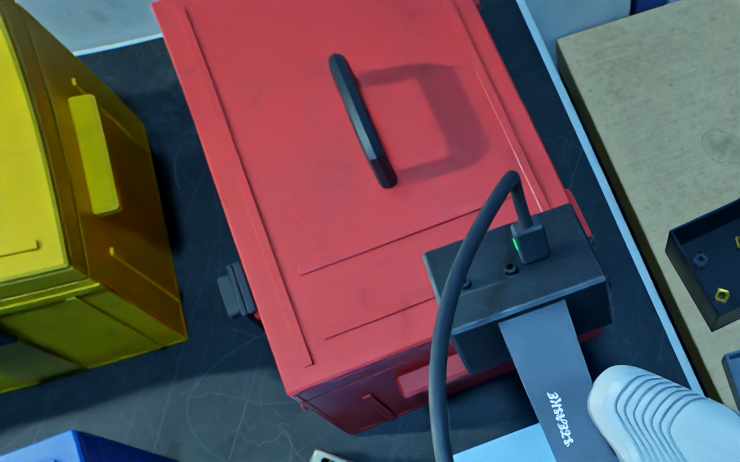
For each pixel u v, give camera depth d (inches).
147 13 23.84
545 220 11.72
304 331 16.76
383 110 18.39
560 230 11.58
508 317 10.93
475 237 8.91
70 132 18.65
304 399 17.09
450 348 17.72
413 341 16.73
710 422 10.13
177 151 23.08
